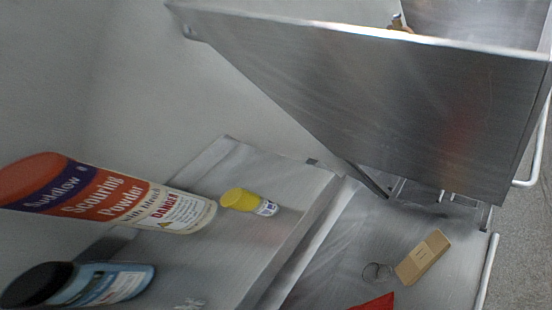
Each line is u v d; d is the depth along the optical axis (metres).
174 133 0.420
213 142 0.479
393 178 1.191
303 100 0.445
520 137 0.312
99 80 0.332
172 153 0.424
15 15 0.268
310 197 0.433
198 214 0.393
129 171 0.380
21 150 0.291
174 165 0.431
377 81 0.310
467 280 0.889
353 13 0.746
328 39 0.271
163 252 0.384
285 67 0.360
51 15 0.288
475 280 0.887
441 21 0.861
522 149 0.335
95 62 0.325
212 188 0.455
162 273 0.365
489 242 0.913
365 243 0.989
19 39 0.273
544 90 0.229
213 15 0.306
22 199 0.245
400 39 0.235
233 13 0.291
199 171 0.465
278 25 0.279
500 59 0.215
